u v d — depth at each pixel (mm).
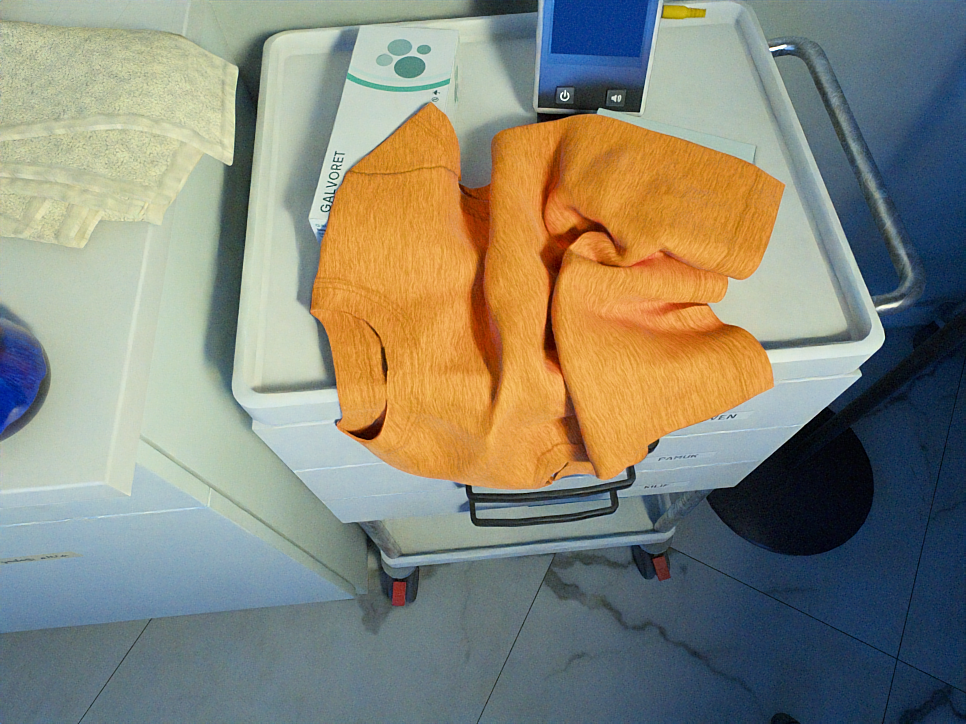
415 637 1171
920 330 1375
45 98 482
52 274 451
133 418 421
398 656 1158
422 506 747
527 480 533
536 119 605
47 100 481
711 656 1151
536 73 563
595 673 1141
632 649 1157
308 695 1133
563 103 574
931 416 1342
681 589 1201
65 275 451
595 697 1125
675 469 704
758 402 545
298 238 549
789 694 1123
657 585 1204
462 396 461
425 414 476
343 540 1042
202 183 595
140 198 459
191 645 1171
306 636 1175
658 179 498
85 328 432
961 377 1380
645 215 474
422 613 1189
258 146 571
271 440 523
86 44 497
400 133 525
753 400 540
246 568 796
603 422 458
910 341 1419
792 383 515
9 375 368
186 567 759
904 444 1317
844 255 513
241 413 642
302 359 499
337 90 626
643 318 500
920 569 1210
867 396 972
